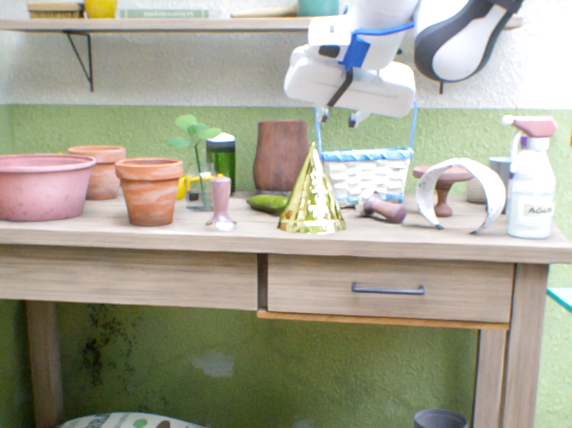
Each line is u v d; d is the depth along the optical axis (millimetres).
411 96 1246
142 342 2088
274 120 1714
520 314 1393
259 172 1748
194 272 1468
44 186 1489
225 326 2042
